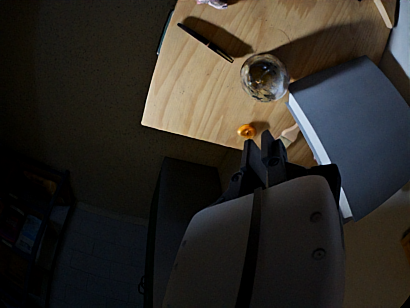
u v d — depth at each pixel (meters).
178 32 0.334
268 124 0.476
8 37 0.676
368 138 0.261
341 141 0.286
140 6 0.836
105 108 1.185
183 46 0.352
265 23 0.329
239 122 0.466
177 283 0.083
